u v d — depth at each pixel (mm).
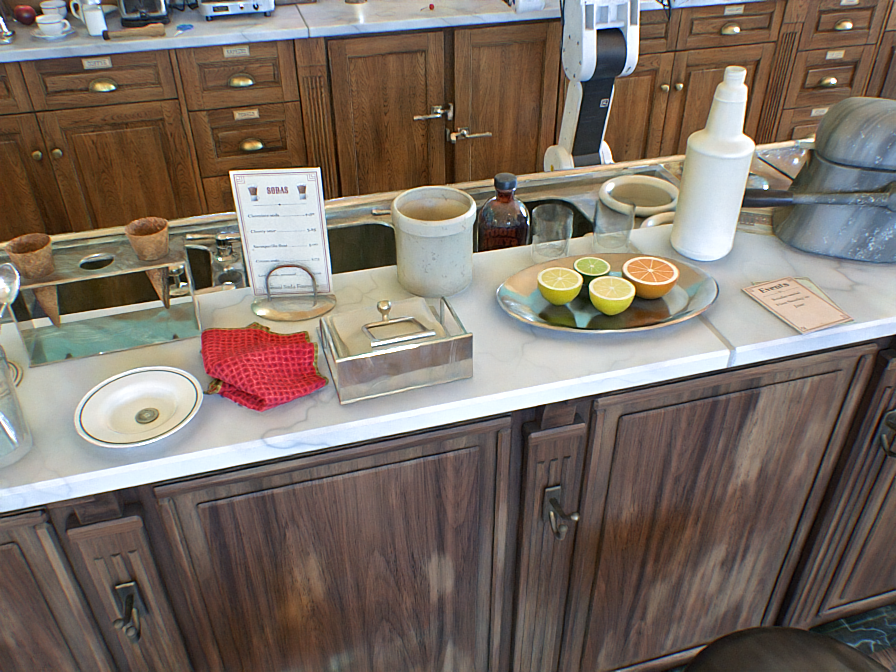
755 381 1166
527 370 919
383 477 1050
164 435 804
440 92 3070
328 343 878
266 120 2948
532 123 3265
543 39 3068
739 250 1148
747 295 1049
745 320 1001
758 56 3387
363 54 2906
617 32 2468
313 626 1186
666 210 1828
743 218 1226
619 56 2467
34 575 984
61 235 1730
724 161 1024
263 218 961
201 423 847
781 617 1595
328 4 3067
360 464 1035
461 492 1111
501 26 2995
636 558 1328
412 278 1035
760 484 1308
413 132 3140
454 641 1314
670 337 971
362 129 3074
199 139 2917
